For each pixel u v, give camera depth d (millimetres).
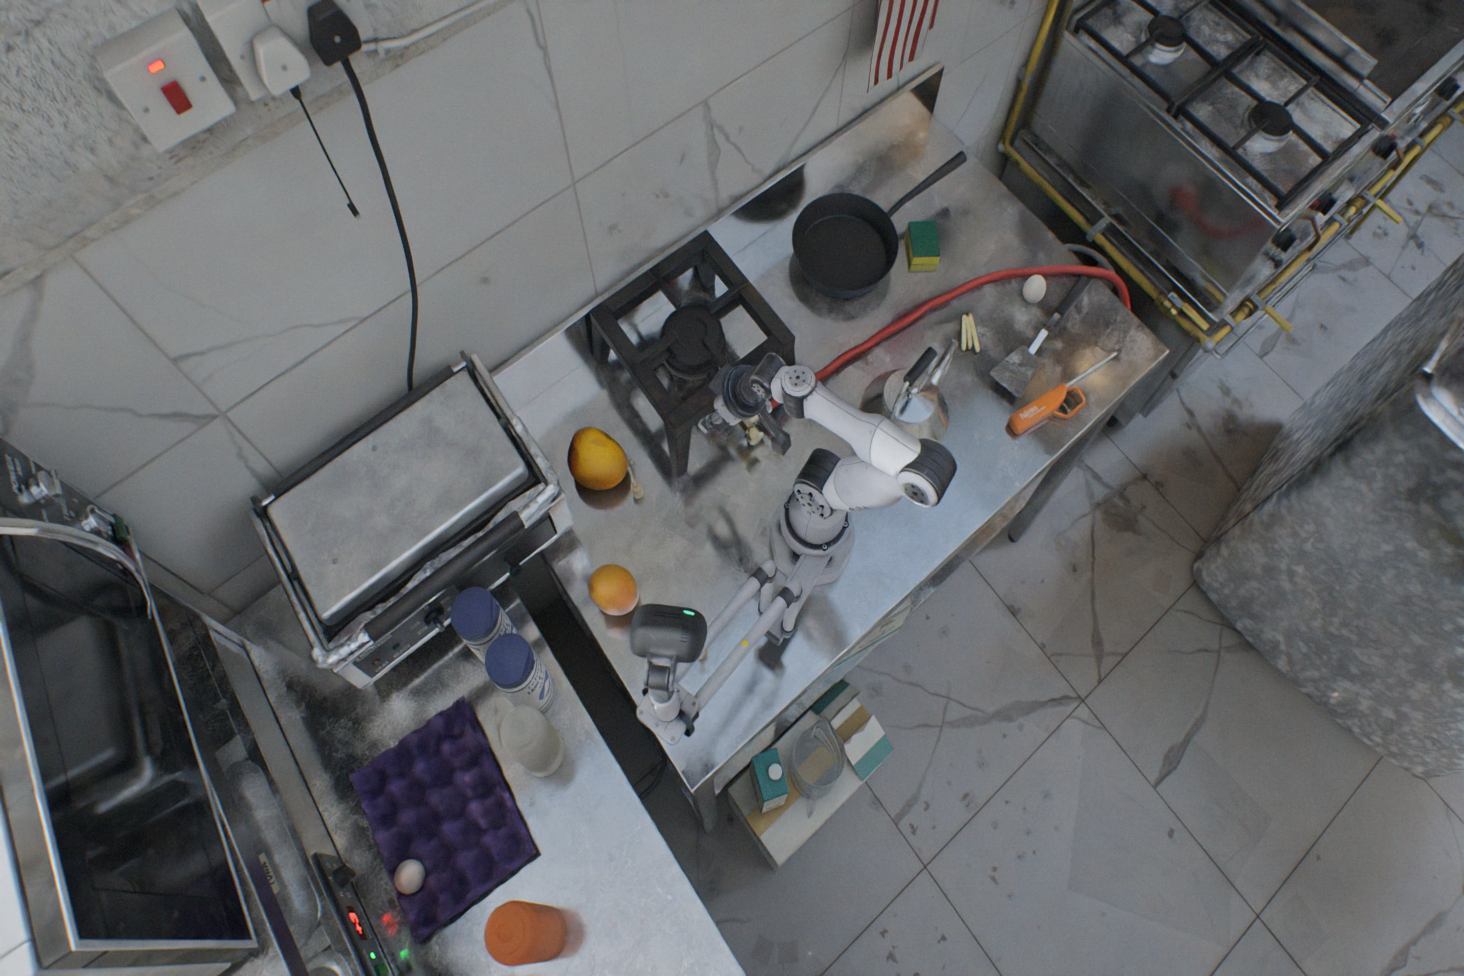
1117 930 2004
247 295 1037
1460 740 1907
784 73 1447
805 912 2012
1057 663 2249
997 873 2050
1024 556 2363
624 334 1447
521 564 1384
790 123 1556
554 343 1486
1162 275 2030
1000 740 2171
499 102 1098
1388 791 2132
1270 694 2223
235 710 1230
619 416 1545
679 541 1454
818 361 1595
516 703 1283
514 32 1042
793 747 1966
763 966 1967
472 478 1224
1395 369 1741
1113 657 2257
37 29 717
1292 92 1883
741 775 2131
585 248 1409
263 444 1217
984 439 1536
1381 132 1837
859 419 1076
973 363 1598
